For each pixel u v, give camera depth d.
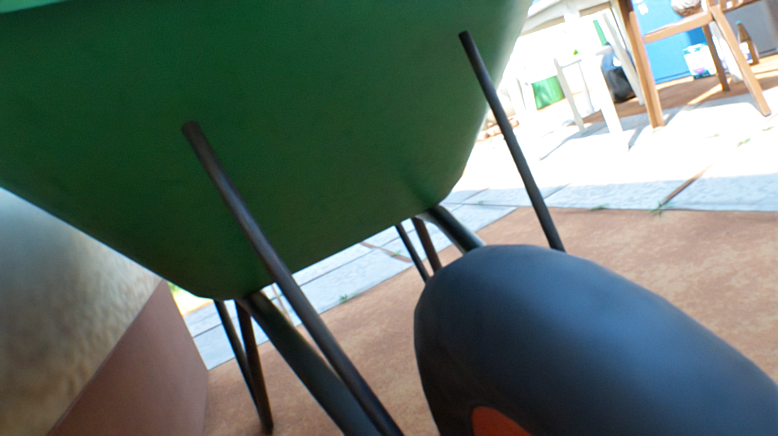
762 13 2.688
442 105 0.505
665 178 1.411
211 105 0.339
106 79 0.279
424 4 0.399
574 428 0.168
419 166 0.555
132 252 0.408
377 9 0.374
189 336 1.195
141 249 0.404
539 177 2.109
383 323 1.171
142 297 0.930
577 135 2.781
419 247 1.739
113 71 0.278
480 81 0.410
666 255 0.948
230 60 0.325
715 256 0.859
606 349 0.169
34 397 0.436
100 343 0.624
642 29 3.475
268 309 0.499
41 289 0.526
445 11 0.419
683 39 3.229
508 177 2.379
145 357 0.771
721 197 1.101
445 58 0.460
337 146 0.450
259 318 0.493
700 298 0.750
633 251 1.031
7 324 0.440
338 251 0.580
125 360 0.676
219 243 0.438
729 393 0.148
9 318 0.446
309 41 0.355
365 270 1.698
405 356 0.956
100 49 0.265
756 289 0.707
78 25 0.250
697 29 3.282
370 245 2.051
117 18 0.261
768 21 2.683
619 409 0.156
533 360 0.189
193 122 0.317
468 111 0.543
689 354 0.161
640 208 1.260
